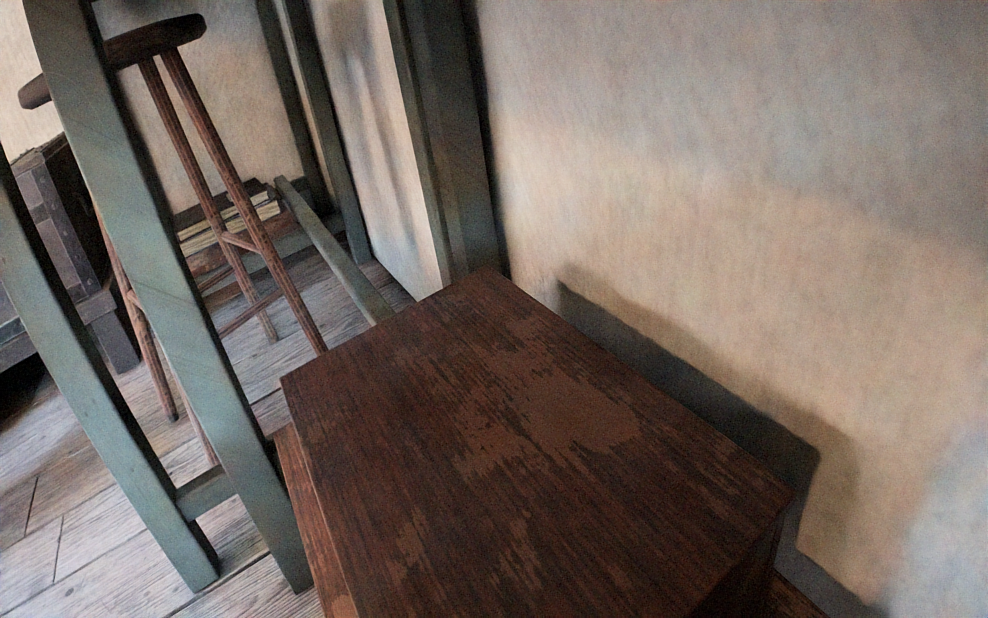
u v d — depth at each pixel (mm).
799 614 335
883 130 248
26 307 490
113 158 417
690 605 243
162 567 766
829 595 391
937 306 251
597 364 393
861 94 252
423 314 502
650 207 433
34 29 349
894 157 248
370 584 287
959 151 216
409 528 312
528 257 658
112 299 1206
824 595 397
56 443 1092
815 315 327
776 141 309
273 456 614
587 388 375
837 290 306
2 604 738
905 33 220
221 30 1546
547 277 633
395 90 871
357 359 464
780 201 322
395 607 274
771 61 292
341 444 382
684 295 433
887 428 303
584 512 296
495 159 644
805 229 312
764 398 392
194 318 502
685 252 415
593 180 488
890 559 327
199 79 1559
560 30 452
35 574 789
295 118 1695
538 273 650
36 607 730
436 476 340
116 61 634
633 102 407
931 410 271
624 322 524
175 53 753
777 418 386
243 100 1654
